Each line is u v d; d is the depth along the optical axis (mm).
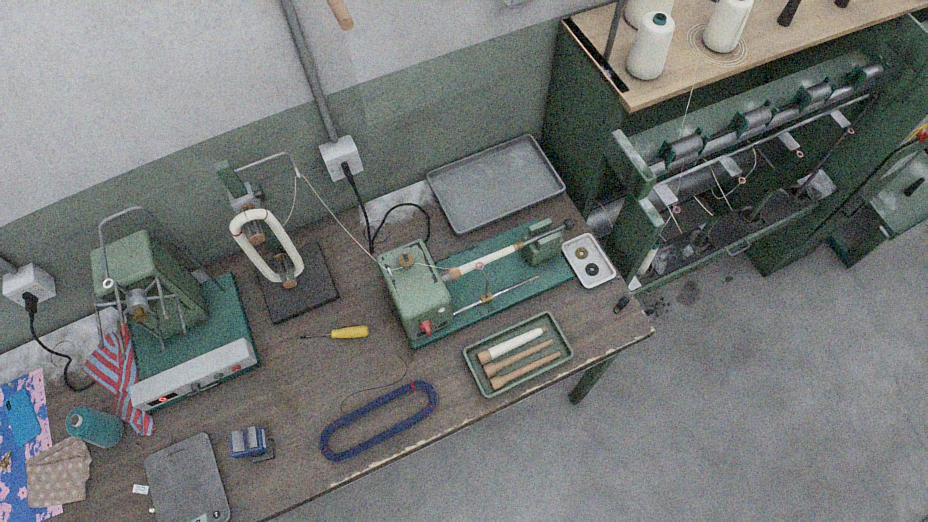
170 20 873
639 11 1213
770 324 2312
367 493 2022
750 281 2403
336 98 1192
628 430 2121
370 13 1049
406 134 1394
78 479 1192
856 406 2147
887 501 1975
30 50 789
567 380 2210
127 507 1184
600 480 2040
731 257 2456
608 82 1195
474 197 1549
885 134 1576
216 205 1297
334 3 854
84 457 1218
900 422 2111
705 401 2168
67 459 1209
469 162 1598
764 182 2173
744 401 2166
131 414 1266
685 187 1878
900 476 2015
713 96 1897
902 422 2111
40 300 1190
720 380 2206
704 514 1979
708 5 1305
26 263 1148
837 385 2188
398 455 1243
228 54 981
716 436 2106
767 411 2146
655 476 2044
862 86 1405
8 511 1166
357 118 1271
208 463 1215
